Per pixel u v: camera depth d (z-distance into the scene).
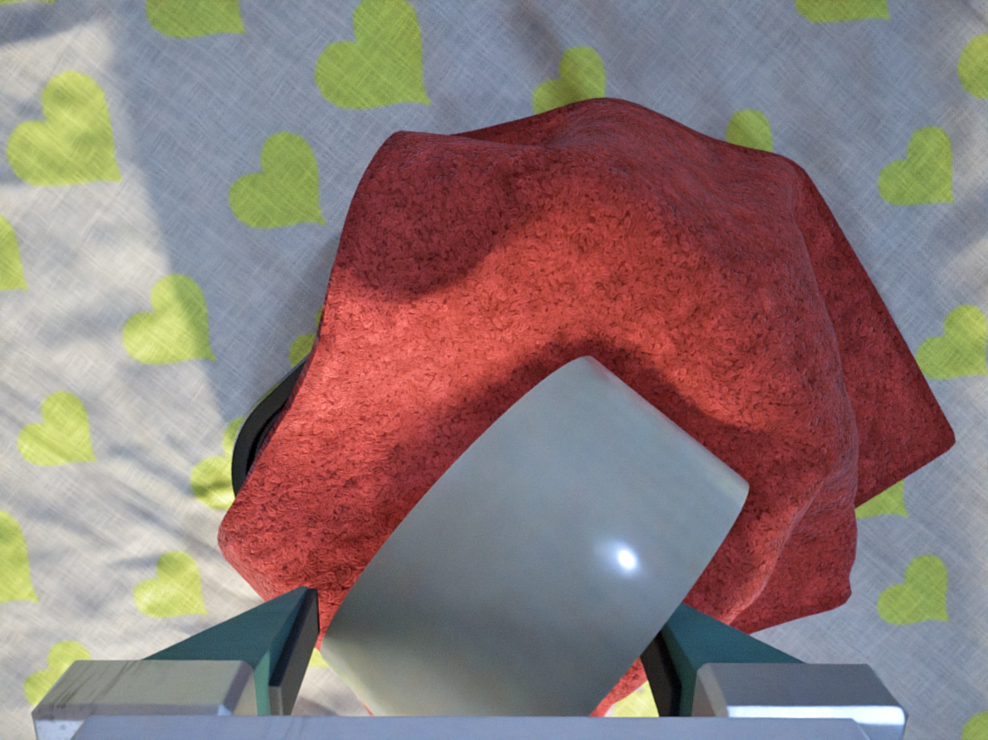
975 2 0.290
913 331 0.309
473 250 0.230
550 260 0.235
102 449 0.307
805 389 0.239
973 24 0.291
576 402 0.141
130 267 0.296
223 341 0.302
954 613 0.328
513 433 0.132
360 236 0.222
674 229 0.229
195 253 0.296
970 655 0.332
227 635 0.121
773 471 0.242
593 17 0.287
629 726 0.087
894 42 0.291
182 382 0.304
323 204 0.295
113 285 0.297
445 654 0.124
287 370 0.304
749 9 0.288
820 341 0.244
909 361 0.306
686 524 0.129
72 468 0.308
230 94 0.287
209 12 0.283
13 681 0.321
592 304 0.242
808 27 0.289
